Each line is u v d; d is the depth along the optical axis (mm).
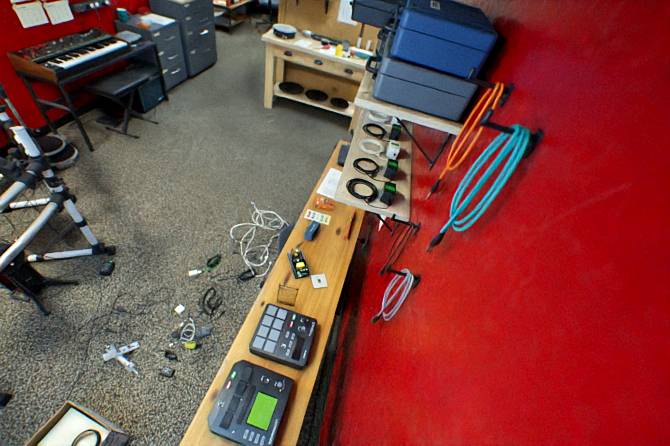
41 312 1635
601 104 337
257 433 855
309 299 1226
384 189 1008
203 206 2375
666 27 287
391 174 1116
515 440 314
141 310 1741
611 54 345
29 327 1575
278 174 2821
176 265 1979
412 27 639
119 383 1482
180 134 2963
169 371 1529
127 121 2775
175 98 3408
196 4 3408
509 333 371
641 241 250
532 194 409
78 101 2807
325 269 1342
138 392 1471
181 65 3506
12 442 1271
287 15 3294
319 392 1620
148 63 3058
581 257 302
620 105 312
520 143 428
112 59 2503
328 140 3401
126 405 1428
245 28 5544
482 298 451
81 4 2531
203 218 2292
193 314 1781
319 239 1457
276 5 5347
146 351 1600
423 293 687
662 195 245
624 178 282
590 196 314
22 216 2007
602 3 386
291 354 1021
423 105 746
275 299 1198
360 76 3104
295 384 1001
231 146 2984
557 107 413
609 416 234
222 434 839
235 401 894
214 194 2488
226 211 2384
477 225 534
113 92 2414
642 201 259
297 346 1041
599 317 266
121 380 1492
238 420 864
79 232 2013
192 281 1923
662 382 208
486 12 860
